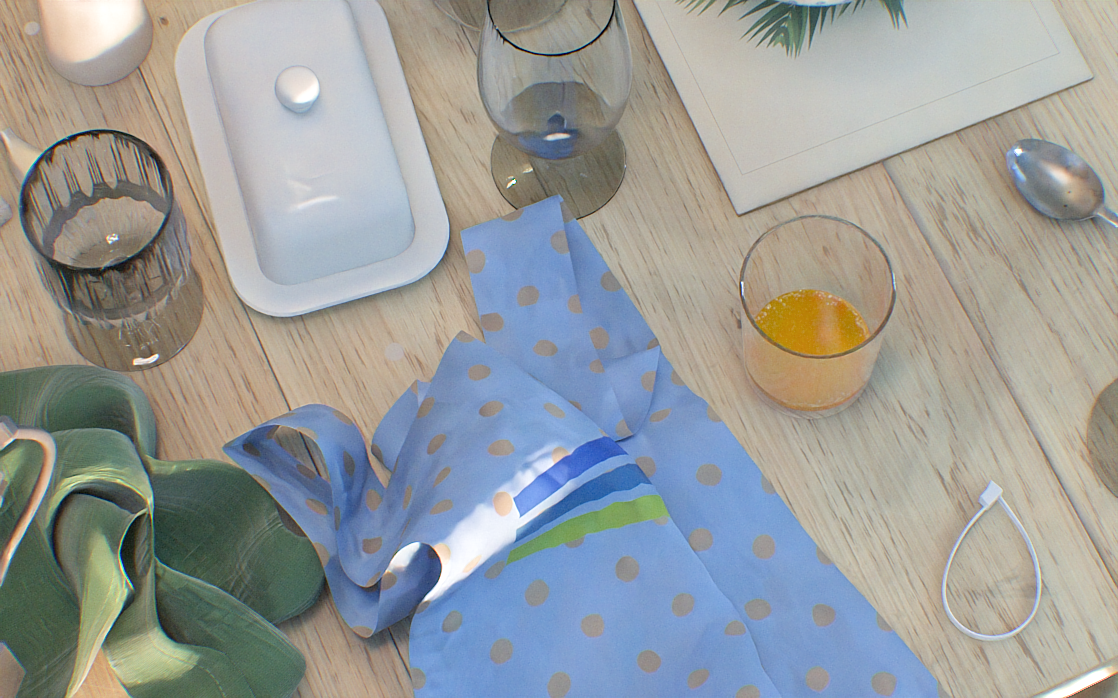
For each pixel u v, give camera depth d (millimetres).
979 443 1501
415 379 1521
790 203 1559
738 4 1604
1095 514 1484
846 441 1503
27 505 1297
